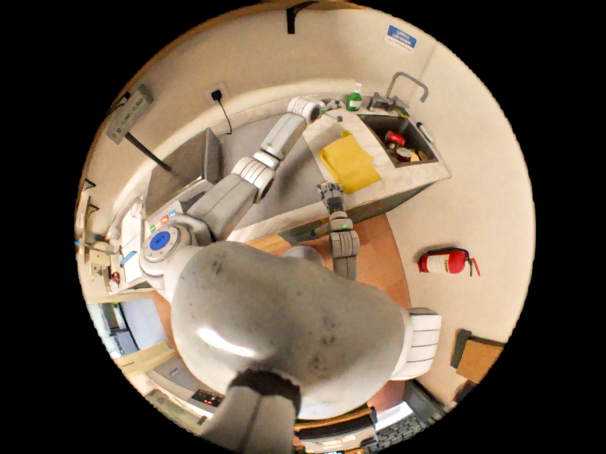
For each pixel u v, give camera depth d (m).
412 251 1.082
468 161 0.327
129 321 0.940
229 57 0.172
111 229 0.321
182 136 0.399
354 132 0.509
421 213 0.866
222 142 0.506
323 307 0.068
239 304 0.061
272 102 0.453
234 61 0.199
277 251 1.312
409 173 0.475
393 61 0.231
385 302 0.084
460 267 0.461
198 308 0.056
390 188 0.459
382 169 0.474
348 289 0.090
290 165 0.472
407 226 1.080
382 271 1.271
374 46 0.171
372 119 0.562
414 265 1.083
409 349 0.072
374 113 0.547
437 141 0.482
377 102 0.487
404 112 0.531
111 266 0.372
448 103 0.242
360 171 0.466
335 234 0.302
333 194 0.343
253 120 0.512
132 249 0.379
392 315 0.071
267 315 0.059
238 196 0.203
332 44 0.198
